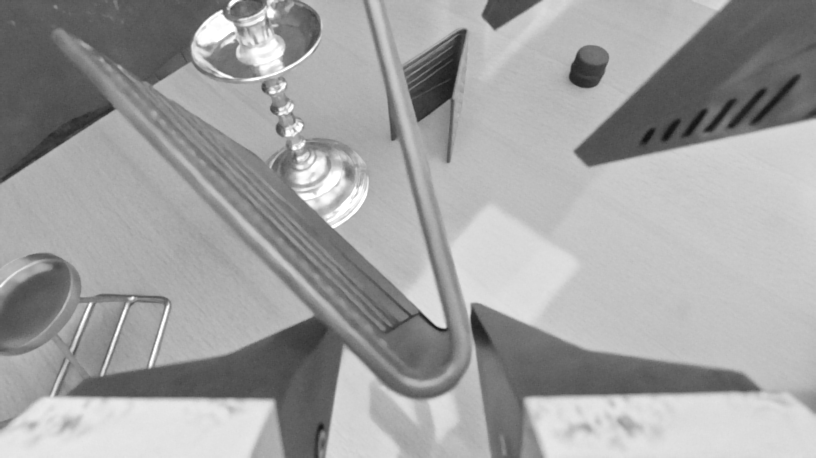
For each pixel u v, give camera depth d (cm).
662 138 8.6
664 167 45.8
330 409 10.0
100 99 55.5
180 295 41.3
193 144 10.2
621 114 8.4
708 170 45.3
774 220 41.8
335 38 60.6
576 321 37.8
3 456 5.3
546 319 38.1
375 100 53.6
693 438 5.2
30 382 37.7
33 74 49.2
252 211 8.7
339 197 43.9
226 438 5.6
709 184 44.4
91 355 38.7
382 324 9.0
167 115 10.2
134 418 6.0
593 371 7.0
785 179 44.2
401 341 9.5
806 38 6.0
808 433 5.1
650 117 7.9
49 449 5.4
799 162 45.2
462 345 7.0
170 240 44.6
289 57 31.6
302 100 54.4
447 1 63.7
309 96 54.7
